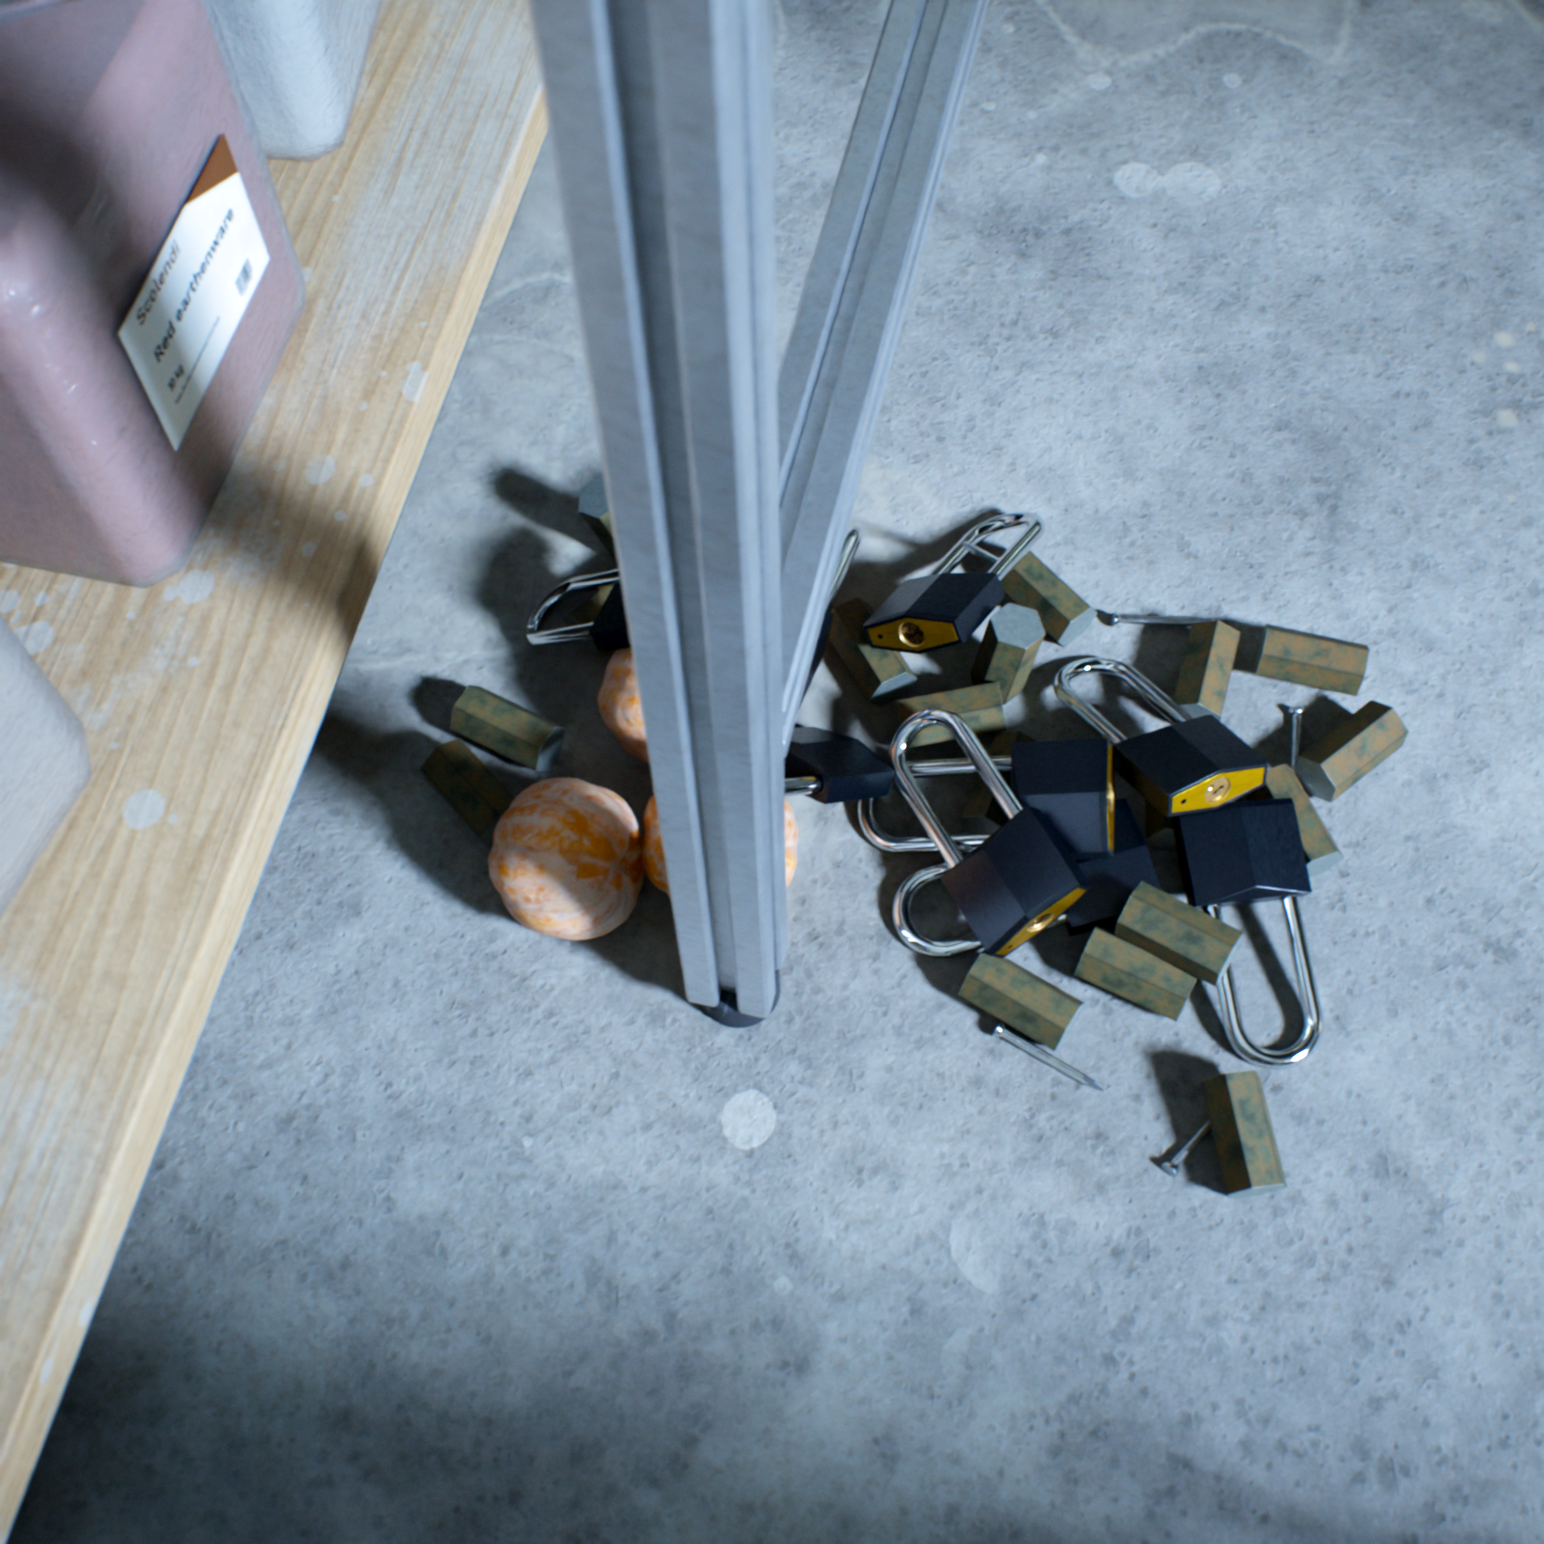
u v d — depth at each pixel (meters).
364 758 0.838
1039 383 0.933
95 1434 0.702
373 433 0.694
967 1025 0.773
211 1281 0.729
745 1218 0.737
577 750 0.838
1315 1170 0.741
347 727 0.846
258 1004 0.783
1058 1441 0.695
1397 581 0.873
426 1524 0.685
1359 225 0.979
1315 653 0.829
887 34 0.744
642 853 0.774
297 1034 0.777
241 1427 0.703
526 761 0.820
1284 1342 0.710
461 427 0.927
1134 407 0.925
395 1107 0.761
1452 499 0.895
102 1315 0.723
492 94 0.778
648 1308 0.721
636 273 0.381
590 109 0.339
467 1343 0.716
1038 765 0.784
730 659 0.504
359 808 0.826
